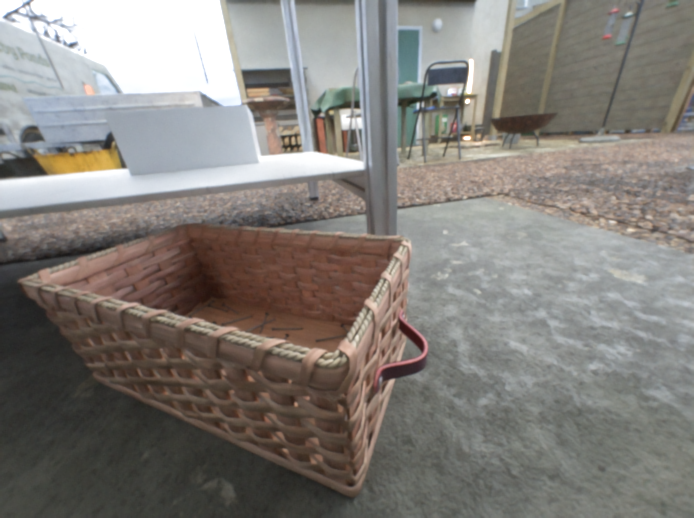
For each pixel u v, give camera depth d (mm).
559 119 5051
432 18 4944
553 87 5056
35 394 363
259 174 505
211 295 538
